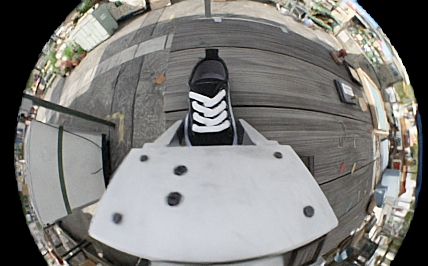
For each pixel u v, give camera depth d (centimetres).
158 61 95.8
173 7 97.0
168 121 17.3
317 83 18.8
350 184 19.0
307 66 18.7
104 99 92.2
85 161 57.2
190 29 17.5
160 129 95.5
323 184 18.5
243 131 13.3
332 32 109.2
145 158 6.6
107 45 90.8
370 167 20.0
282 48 18.4
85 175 55.6
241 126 14.0
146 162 6.6
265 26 18.4
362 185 19.6
